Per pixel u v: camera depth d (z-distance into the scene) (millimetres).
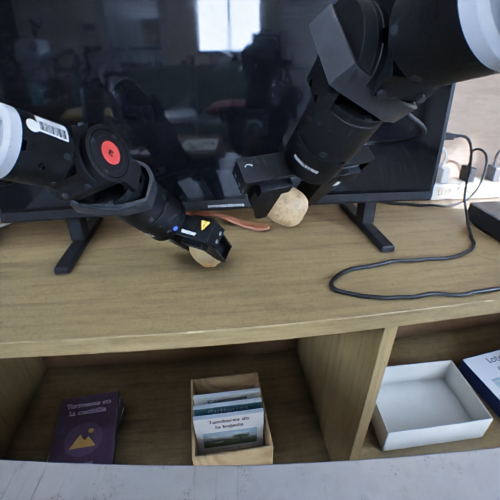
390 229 618
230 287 465
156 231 399
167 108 472
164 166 510
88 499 302
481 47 137
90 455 658
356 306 426
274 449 732
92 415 741
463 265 507
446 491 306
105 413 747
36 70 426
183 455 719
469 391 782
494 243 568
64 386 874
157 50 436
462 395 808
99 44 423
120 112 466
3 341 367
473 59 145
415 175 567
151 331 388
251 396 726
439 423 770
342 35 199
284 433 766
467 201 744
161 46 434
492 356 894
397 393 852
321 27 213
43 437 743
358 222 624
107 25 414
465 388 797
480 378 831
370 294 439
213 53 446
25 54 416
